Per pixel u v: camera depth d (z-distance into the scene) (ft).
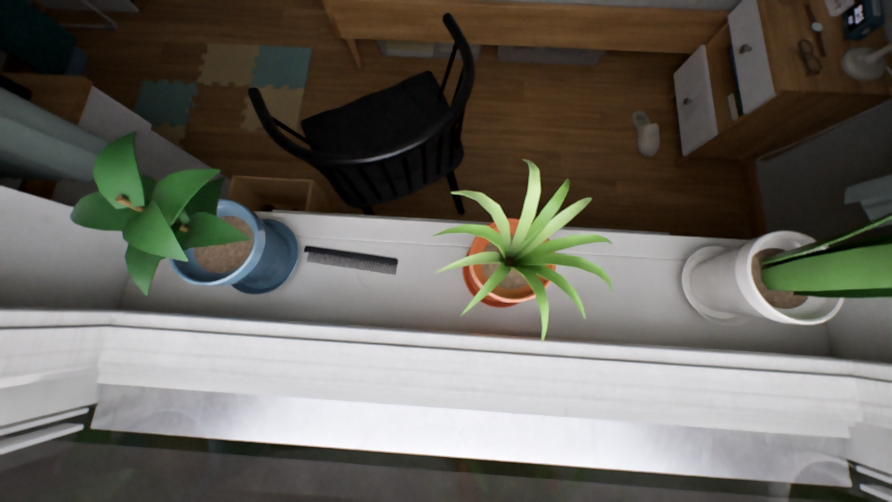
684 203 4.973
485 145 5.239
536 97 5.433
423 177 3.284
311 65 5.631
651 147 5.017
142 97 5.483
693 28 4.379
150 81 5.567
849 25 3.399
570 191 5.040
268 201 4.868
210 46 5.708
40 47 4.908
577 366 1.309
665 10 4.204
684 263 1.783
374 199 3.415
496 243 1.066
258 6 5.942
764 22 3.541
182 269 1.398
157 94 5.493
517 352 1.343
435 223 1.852
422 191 5.068
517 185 5.073
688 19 4.258
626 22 4.356
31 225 1.378
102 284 1.674
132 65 5.674
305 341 1.344
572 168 5.129
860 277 1.061
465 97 2.537
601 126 5.294
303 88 5.487
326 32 5.789
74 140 1.606
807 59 3.277
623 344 1.409
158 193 1.139
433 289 1.766
